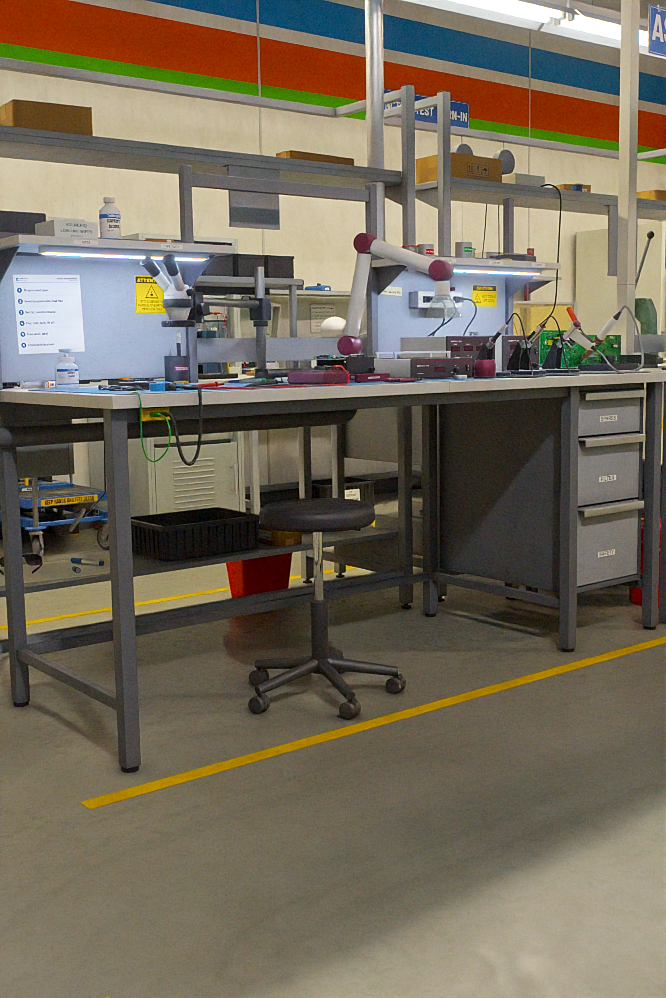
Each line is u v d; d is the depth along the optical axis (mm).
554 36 8432
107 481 2596
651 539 3878
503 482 3870
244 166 3670
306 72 7060
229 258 3671
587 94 8722
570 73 8577
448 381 3179
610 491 3769
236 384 3171
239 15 6721
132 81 3812
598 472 3720
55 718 3076
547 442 3696
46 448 3464
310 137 7127
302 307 7209
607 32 6304
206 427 3443
